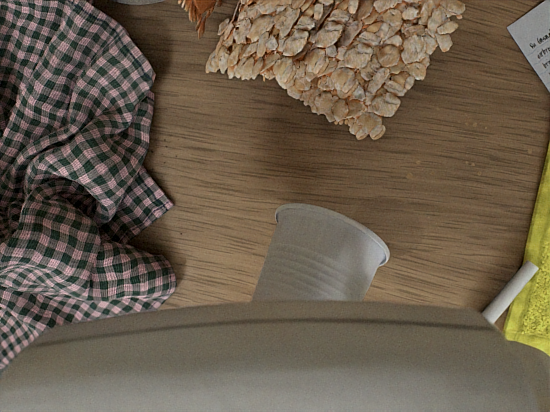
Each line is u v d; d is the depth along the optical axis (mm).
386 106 247
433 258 302
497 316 293
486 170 293
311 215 221
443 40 241
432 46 244
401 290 305
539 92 285
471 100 287
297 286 208
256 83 289
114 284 272
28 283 264
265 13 236
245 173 297
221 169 297
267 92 289
